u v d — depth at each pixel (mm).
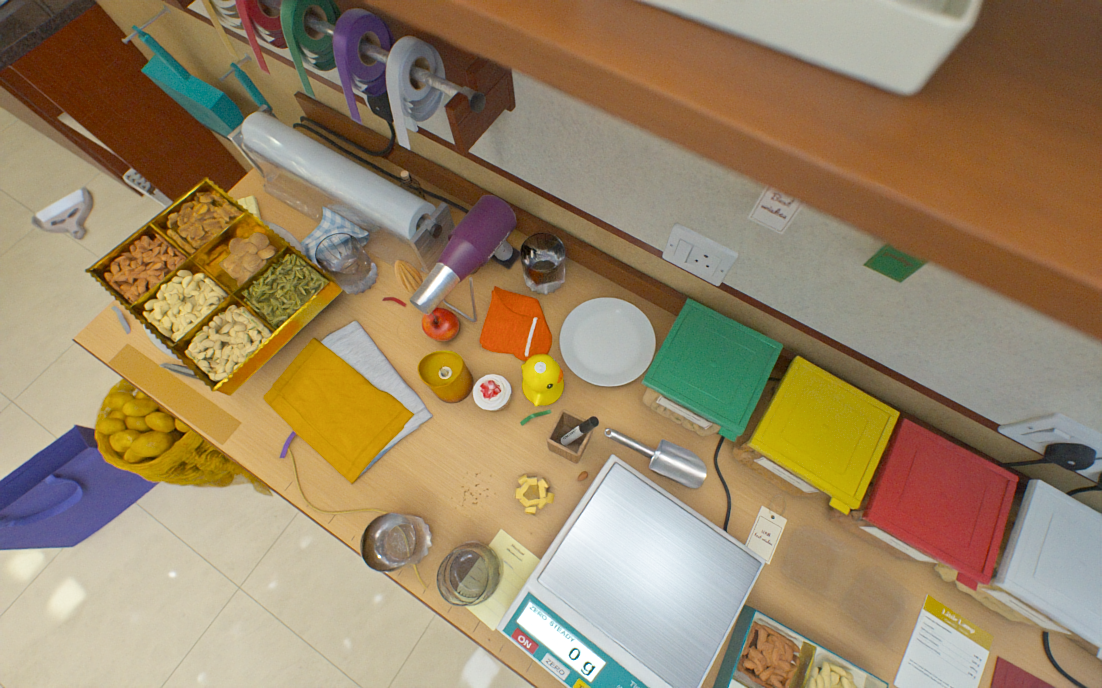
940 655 719
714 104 231
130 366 889
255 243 849
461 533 785
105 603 1564
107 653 1514
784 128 226
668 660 628
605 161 699
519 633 685
